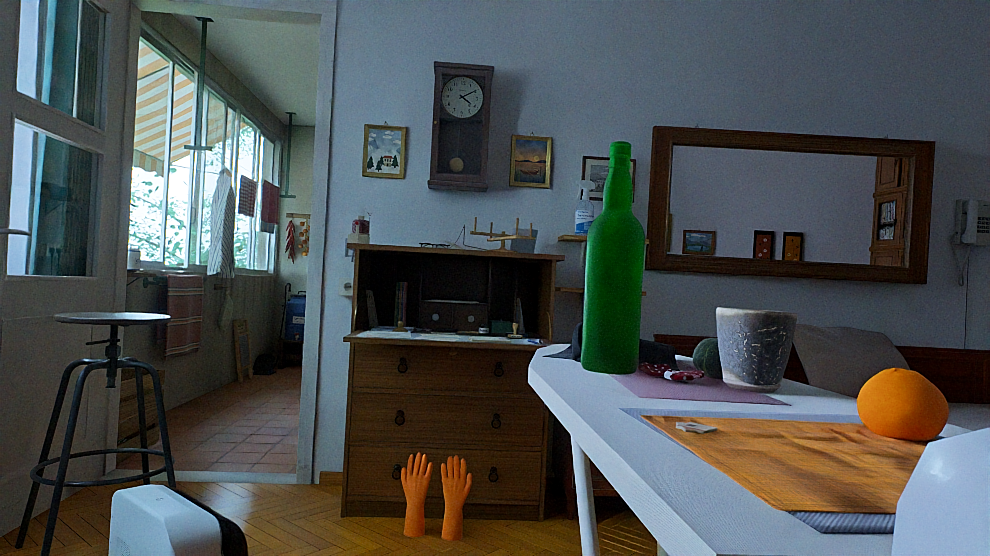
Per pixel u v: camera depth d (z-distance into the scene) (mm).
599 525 2608
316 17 2987
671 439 444
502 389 2598
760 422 517
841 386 2781
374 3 2977
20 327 2231
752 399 646
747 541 266
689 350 3040
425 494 2417
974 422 2575
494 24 3021
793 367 3080
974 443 193
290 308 6561
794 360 3081
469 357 2588
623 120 3069
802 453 415
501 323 2829
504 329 2830
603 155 3061
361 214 2970
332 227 2960
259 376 6002
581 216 2947
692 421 508
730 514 298
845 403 658
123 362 2130
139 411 2310
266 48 4627
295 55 4738
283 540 2300
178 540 1570
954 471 195
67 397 2548
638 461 384
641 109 3076
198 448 3445
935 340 3189
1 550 2117
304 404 2936
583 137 3053
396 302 2790
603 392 644
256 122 5981
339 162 2963
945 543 195
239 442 3609
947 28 3198
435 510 2588
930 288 3188
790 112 3134
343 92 2965
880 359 2894
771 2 3128
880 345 2976
